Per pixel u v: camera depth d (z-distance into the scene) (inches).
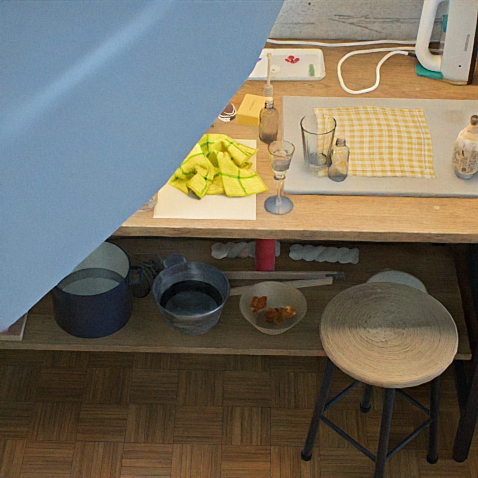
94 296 101.92
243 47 5.58
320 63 99.46
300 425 106.82
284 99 94.66
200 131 5.30
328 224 83.22
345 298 94.69
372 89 96.50
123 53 4.48
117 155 4.66
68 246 4.55
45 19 4.16
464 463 103.66
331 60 100.19
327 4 101.19
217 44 5.27
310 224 83.20
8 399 108.86
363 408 107.67
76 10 4.28
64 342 105.52
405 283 111.47
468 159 84.91
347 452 104.47
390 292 95.30
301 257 113.73
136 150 4.77
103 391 109.75
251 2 5.59
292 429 106.44
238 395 109.55
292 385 110.59
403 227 83.05
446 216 84.06
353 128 91.56
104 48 4.39
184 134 5.14
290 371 111.97
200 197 85.01
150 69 4.68
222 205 84.74
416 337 91.36
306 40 102.70
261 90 96.48
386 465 103.39
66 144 4.34
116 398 109.10
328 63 99.82
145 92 4.70
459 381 103.42
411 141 90.27
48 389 109.87
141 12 4.56
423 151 89.26
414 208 84.73
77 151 4.41
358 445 96.89
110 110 4.52
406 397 101.12
